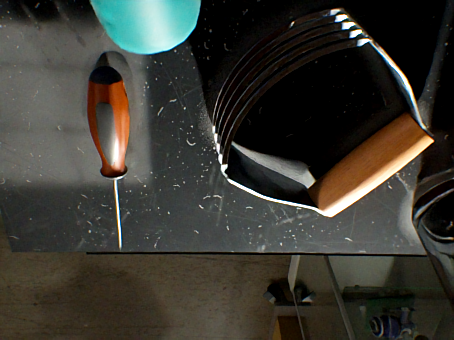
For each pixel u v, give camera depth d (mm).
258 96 244
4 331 1951
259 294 1907
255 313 1975
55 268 1760
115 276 1802
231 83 275
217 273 1824
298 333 1731
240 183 283
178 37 92
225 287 1872
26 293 1828
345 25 250
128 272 1794
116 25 87
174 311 1940
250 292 1897
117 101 273
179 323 1986
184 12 88
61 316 1918
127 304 1899
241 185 282
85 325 1959
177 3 84
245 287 1878
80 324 1954
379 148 300
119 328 1983
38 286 1810
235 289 1882
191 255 1760
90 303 1883
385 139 299
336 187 314
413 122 292
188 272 1812
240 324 2012
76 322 1945
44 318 1919
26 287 1809
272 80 239
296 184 332
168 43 92
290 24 267
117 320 1953
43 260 1732
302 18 266
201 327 2010
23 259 1724
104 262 1756
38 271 1764
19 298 1842
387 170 303
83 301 1874
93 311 1912
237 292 1893
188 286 1858
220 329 2024
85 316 1927
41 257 1723
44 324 1941
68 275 1785
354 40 231
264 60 256
